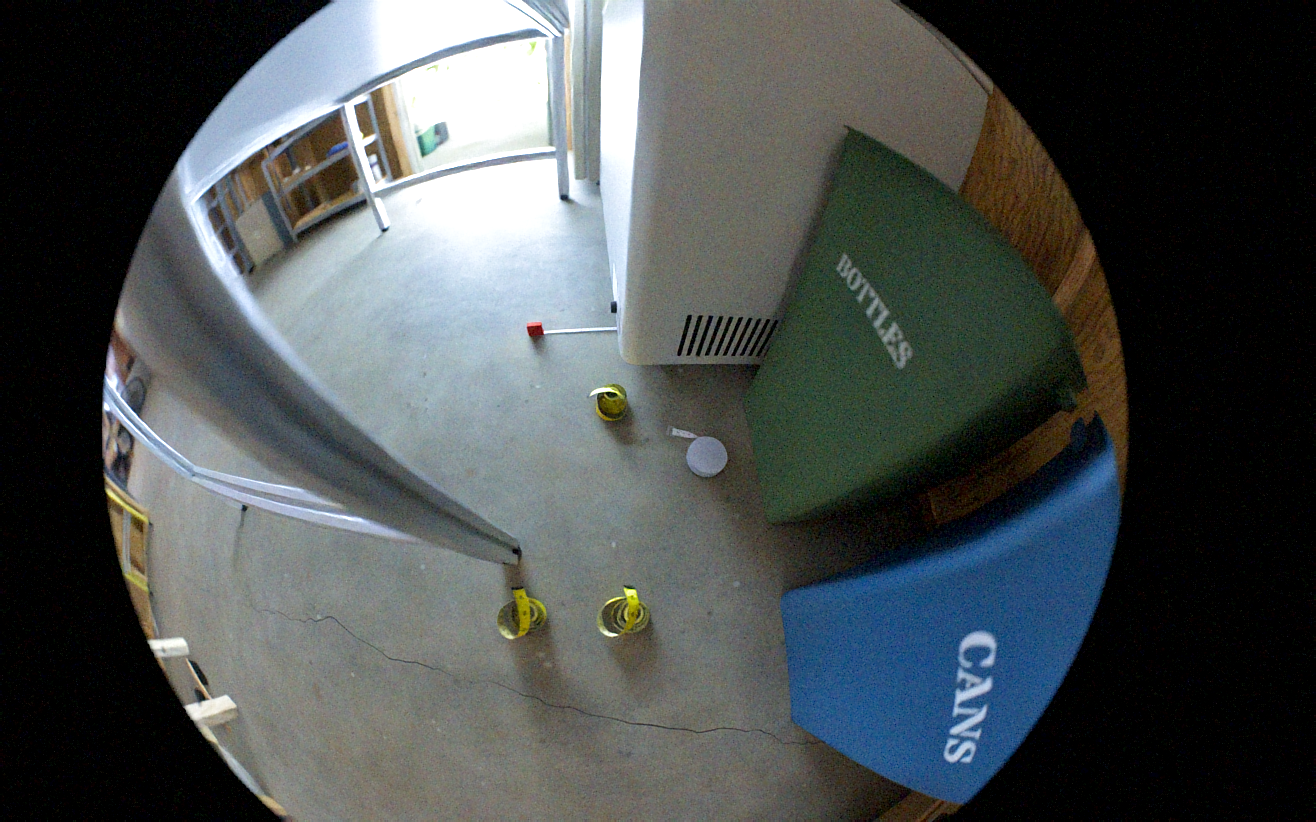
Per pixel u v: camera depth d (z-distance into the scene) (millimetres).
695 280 419
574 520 496
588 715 348
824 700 259
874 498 373
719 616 427
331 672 310
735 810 233
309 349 675
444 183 1270
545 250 846
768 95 174
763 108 190
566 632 413
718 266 397
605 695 366
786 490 428
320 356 658
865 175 174
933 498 471
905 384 197
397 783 213
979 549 111
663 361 582
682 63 155
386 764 234
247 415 60
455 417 576
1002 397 101
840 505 381
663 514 504
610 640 409
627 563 466
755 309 470
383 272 835
